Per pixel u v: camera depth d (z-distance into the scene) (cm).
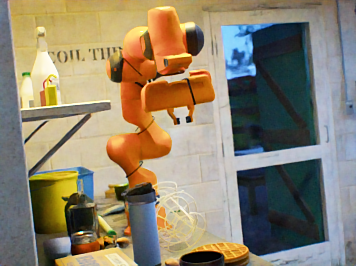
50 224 216.2
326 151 394.3
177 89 138.0
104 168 339.4
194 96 138.7
